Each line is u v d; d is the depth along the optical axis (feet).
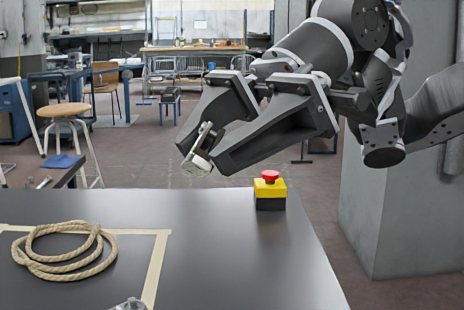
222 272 2.285
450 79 1.476
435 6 5.222
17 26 15.055
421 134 1.605
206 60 33.456
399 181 5.996
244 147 0.908
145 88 25.181
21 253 2.318
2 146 14.326
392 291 6.198
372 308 5.815
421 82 5.550
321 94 0.867
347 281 6.542
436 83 1.527
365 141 1.587
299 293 2.086
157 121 18.049
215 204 3.190
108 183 10.806
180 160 12.739
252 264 2.367
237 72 1.072
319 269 2.304
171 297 2.049
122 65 30.420
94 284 2.126
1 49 15.290
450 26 5.311
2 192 3.332
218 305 1.993
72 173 6.190
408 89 5.575
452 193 6.106
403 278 6.531
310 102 0.854
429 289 6.166
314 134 0.891
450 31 5.334
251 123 0.898
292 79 0.883
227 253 2.487
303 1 11.563
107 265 2.289
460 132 1.564
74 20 31.884
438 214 6.206
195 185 10.733
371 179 6.617
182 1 31.911
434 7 5.226
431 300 5.880
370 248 6.607
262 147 0.920
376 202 6.381
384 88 1.335
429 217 6.213
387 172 5.943
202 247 2.554
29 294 1.986
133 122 17.902
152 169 11.921
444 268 6.542
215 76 1.126
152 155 13.230
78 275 2.146
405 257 6.418
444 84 1.497
